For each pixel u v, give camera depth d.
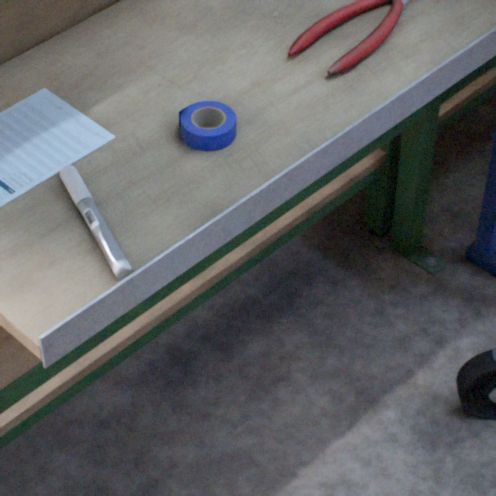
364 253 2.271
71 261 1.125
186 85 1.299
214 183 1.197
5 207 1.172
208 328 2.146
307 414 2.023
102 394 2.047
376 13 1.389
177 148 1.231
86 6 1.371
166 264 1.125
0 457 1.961
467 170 2.427
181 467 1.951
